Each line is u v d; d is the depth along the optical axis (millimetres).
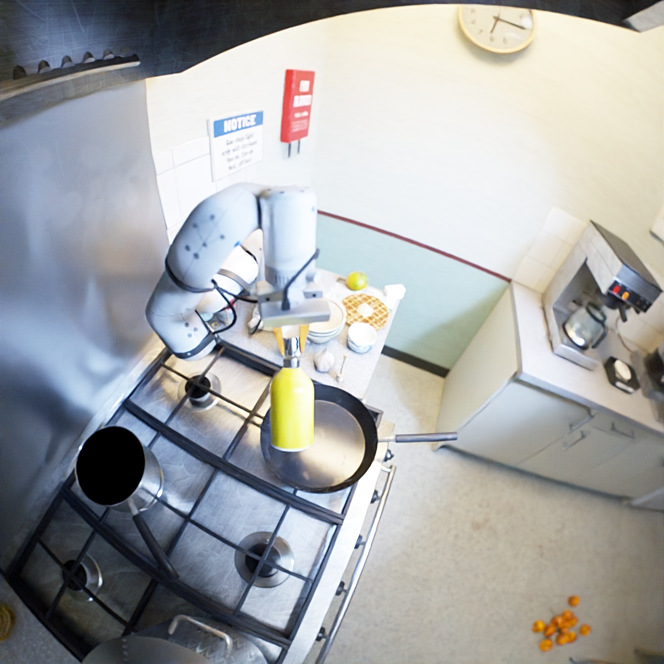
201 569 462
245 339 854
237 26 284
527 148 922
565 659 718
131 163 468
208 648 241
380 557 1205
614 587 980
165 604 386
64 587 301
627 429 950
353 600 1045
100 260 498
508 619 960
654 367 955
